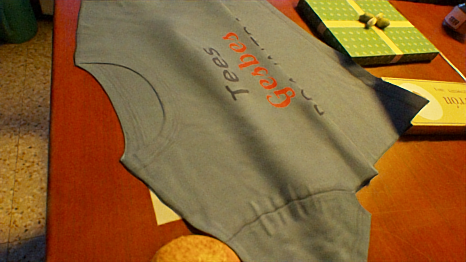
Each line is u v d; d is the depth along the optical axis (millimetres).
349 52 432
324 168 300
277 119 331
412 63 503
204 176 271
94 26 351
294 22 478
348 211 278
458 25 606
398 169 344
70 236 217
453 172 366
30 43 1299
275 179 283
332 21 475
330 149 323
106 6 379
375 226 290
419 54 492
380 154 349
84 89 297
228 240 237
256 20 451
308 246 256
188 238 214
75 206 230
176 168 268
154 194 251
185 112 310
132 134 279
